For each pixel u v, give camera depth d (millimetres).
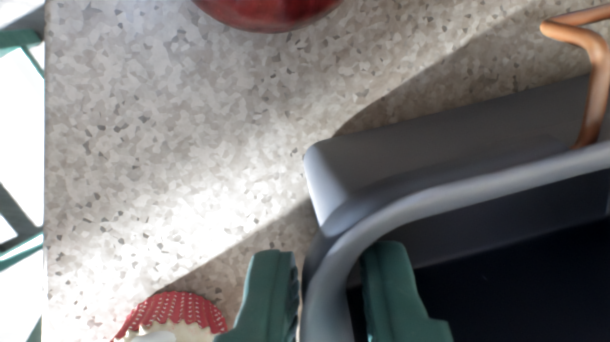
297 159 241
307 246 256
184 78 222
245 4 162
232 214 245
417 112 243
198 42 218
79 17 208
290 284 118
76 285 243
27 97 1038
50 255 237
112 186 231
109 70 216
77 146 223
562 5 238
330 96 234
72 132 221
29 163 1079
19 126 1053
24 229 1121
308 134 238
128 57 215
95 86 217
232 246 250
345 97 236
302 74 229
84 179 228
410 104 242
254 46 222
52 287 242
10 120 1047
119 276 245
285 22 172
